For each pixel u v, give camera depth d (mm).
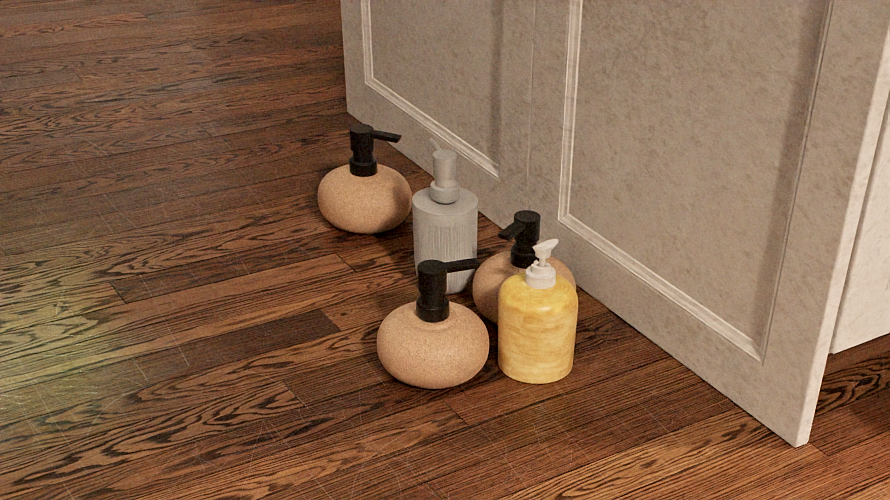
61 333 1308
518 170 1489
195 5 2198
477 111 1542
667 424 1238
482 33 1475
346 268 1461
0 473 1115
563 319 1243
